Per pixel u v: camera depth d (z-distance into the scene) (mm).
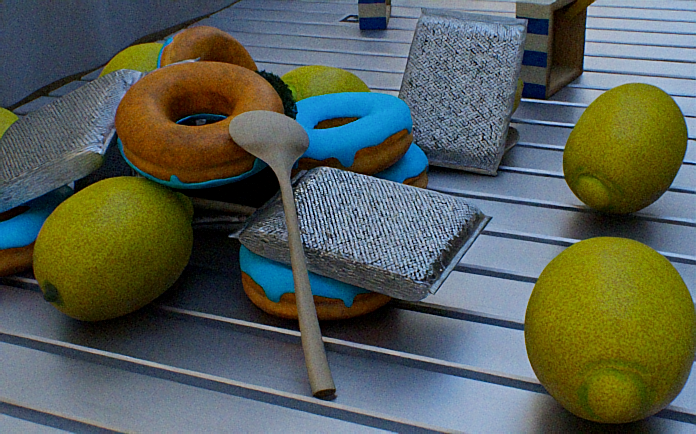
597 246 419
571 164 588
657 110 575
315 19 1100
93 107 552
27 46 886
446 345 483
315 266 483
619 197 575
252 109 519
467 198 641
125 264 487
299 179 538
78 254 480
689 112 769
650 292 395
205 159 498
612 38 973
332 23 1081
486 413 432
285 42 1016
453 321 503
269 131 493
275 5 1172
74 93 588
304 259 472
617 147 566
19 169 548
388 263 464
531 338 412
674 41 953
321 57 959
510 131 711
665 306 393
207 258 580
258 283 499
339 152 560
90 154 525
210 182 507
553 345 396
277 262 499
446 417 431
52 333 511
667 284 404
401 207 508
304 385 458
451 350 479
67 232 484
